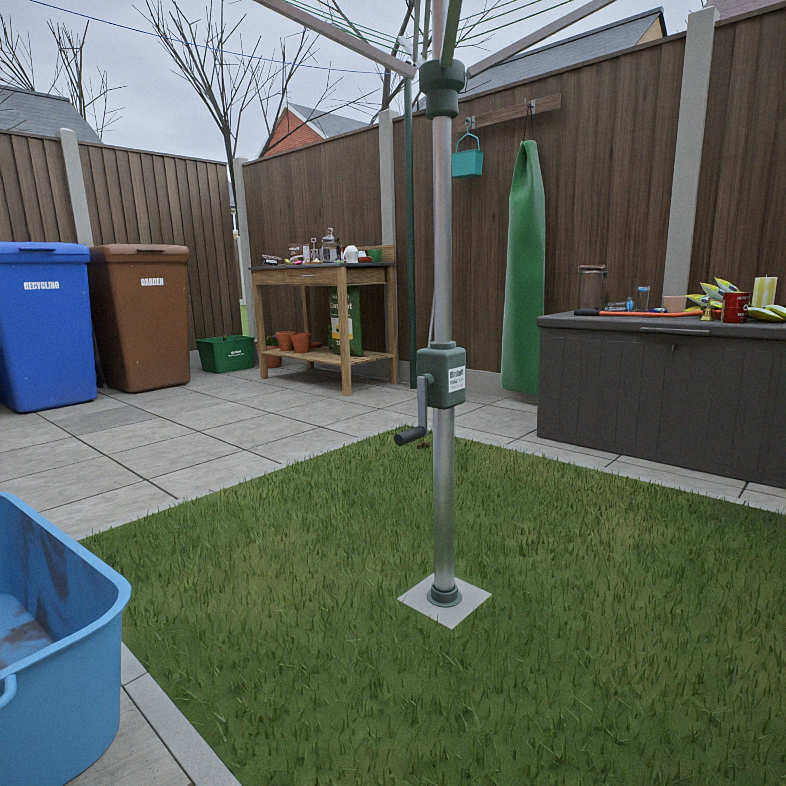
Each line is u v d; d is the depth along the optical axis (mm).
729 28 2160
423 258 3485
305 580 1363
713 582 1305
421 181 3375
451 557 1232
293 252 3928
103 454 2399
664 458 2082
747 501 1741
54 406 3271
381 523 1660
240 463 2232
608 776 817
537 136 2796
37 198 3625
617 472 2016
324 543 1545
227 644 1134
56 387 3229
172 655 1106
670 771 822
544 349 2349
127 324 3460
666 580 1319
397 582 1343
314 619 1208
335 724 925
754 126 2160
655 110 2401
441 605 1239
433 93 994
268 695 993
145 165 4109
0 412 3225
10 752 745
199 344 4373
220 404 3266
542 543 1509
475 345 3325
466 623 1180
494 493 1858
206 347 4301
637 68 2418
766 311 1817
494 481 1963
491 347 3249
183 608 1262
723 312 1881
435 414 1154
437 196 1047
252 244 4819
